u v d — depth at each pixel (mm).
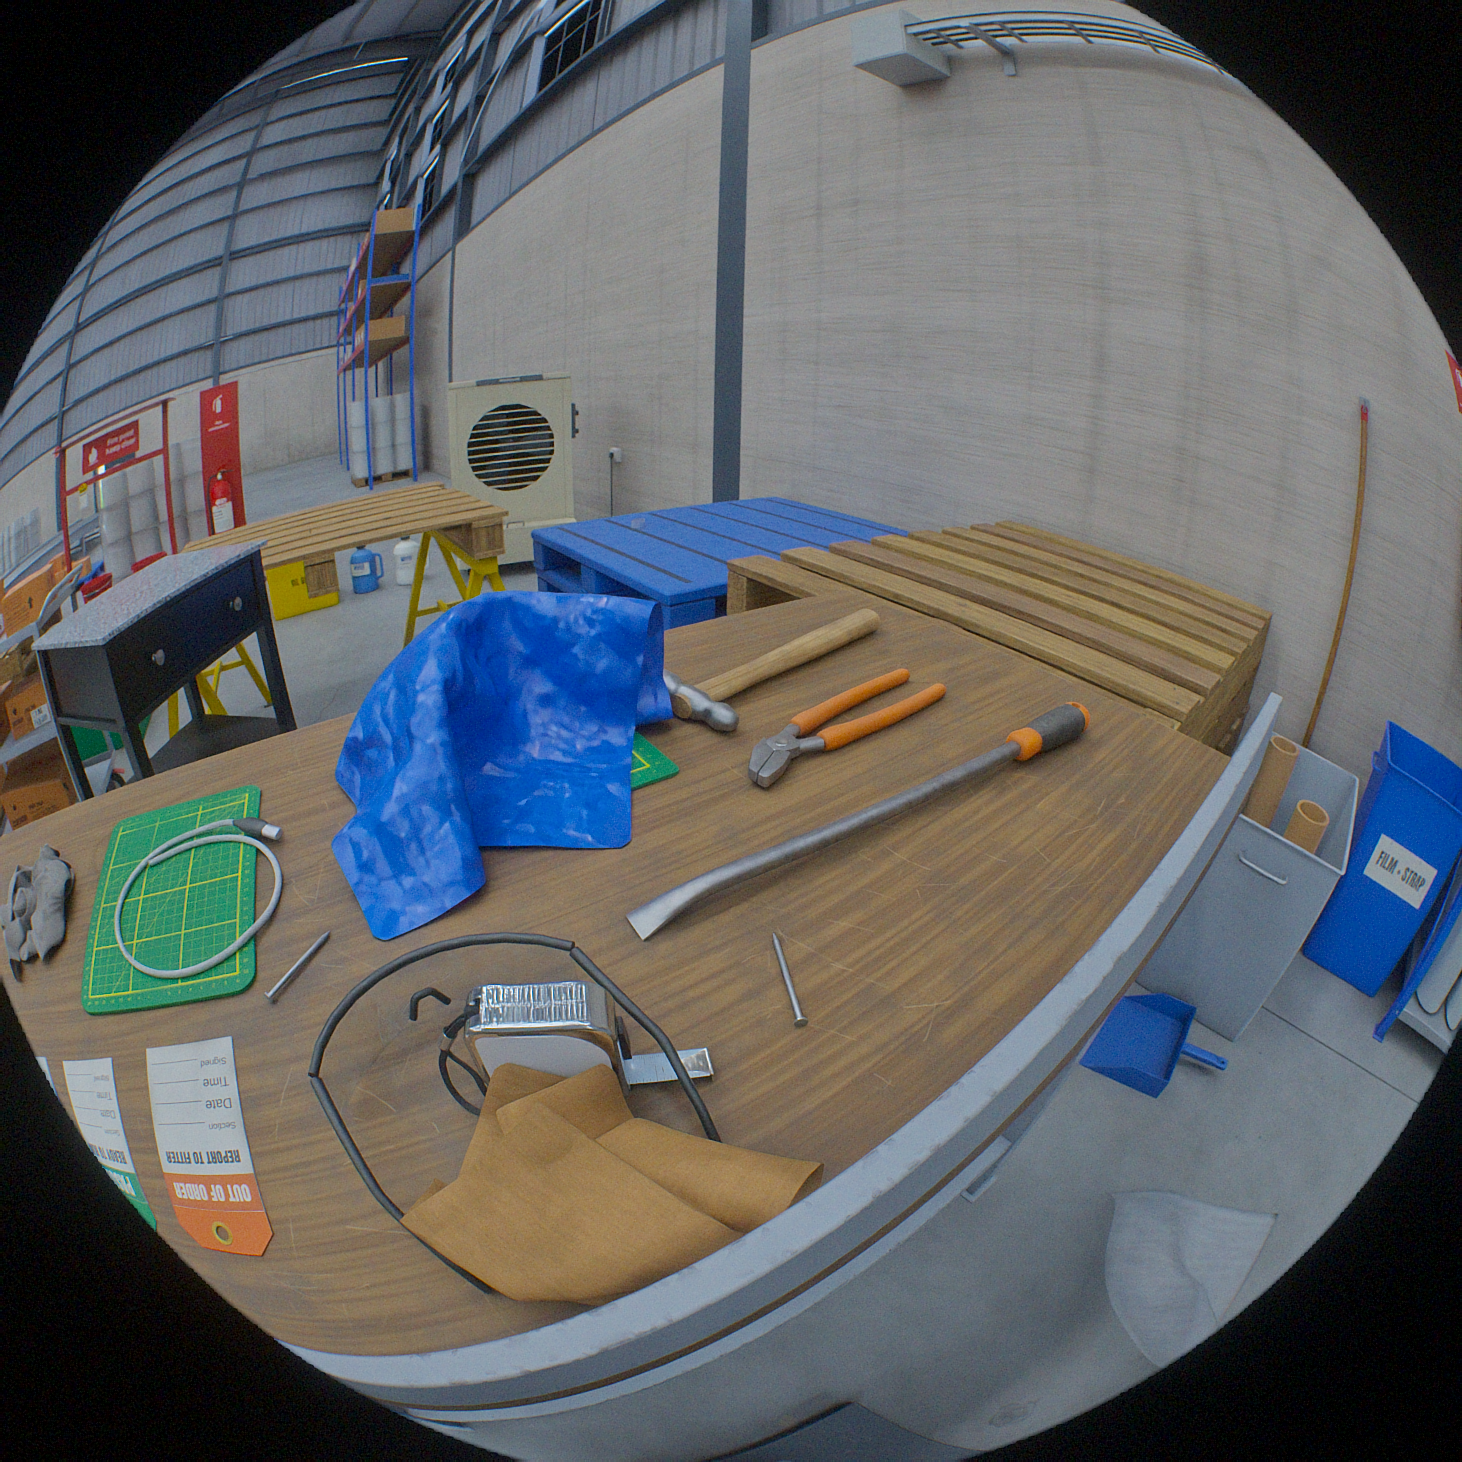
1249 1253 489
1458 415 605
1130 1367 351
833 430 2765
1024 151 1561
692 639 754
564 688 533
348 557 4521
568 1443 347
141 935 280
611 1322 113
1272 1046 977
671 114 2870
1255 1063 954
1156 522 1755
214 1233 122
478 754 486
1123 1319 503
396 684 432
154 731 2087
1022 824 457
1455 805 867
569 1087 232
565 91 4039
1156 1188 764
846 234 2335
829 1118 258
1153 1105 947
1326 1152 614
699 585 1814
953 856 427
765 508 2821
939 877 409
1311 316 1036
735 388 3191
